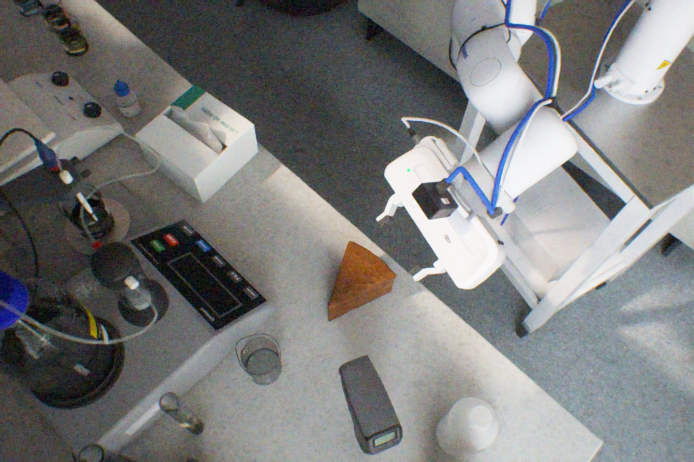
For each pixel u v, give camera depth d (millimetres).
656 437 1684
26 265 848
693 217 1757
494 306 1851
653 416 1711
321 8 2335
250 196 971
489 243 754
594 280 1674
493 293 1871
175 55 2282
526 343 1799
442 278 1889
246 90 2214
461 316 1833
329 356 854
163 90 1066
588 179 2077
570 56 1244
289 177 990
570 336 1814
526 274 1664
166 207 957
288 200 970
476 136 1556
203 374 813
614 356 1789
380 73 2271
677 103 1195
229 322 789
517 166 741
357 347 861
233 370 840
